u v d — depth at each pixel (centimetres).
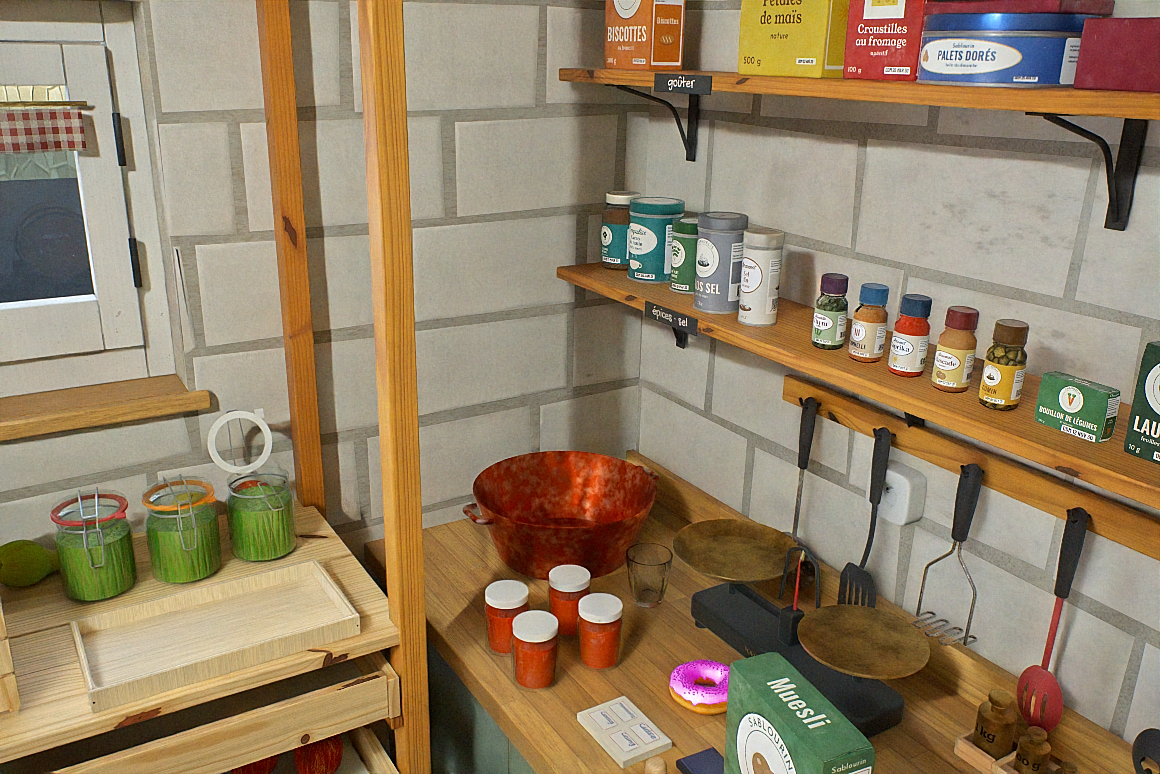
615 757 130.3
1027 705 131.0
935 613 146.1
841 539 165.2
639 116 192.1
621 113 190.2
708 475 194.4
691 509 196.5
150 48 145.3
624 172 194.4
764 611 157.0
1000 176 129.2
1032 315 128.3
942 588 148.2
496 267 185.4
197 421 164.8
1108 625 126.1
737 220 151.2
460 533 191.3
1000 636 140.5
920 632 136.9
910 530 152.1
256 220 160.1
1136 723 124.8
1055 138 122.0
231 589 144.0
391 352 124.1
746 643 150.0
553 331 196.4
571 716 139.2
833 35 131.8
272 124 152.6
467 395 190.4
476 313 186.2
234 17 149.9
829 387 162.1
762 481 180.5
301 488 173.0
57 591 145.8
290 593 145.1
